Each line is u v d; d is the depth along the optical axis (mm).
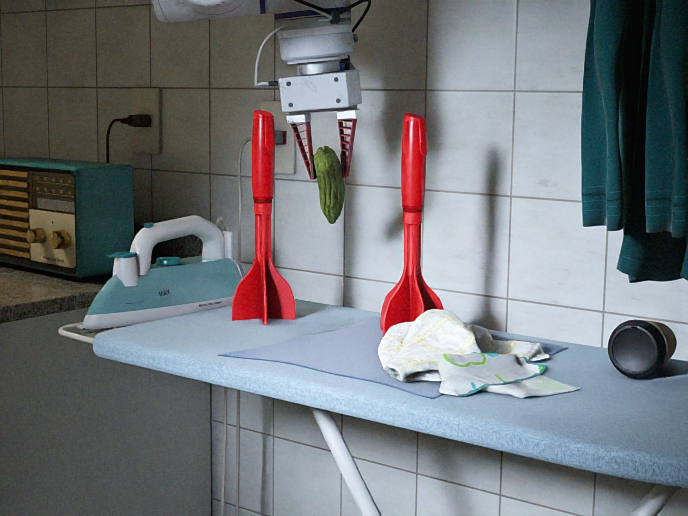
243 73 1853
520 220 1563
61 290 1720
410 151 1384
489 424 1060
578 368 1270
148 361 1346
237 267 1677
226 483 1986
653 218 931
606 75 920
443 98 1619
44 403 1684
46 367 1681
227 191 1905
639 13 997
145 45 1991
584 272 1511
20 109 2234
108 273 1830
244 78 1853
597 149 955
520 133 1548
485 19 1562
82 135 2124
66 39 2123
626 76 986
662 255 1029
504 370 1210
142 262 1556
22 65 2215
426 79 1633
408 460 1730
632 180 975
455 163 1619
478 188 1600
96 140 2101
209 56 1897
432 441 1698
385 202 1703
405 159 1389
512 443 1044
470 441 1075
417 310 1404
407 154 1386
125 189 1835
